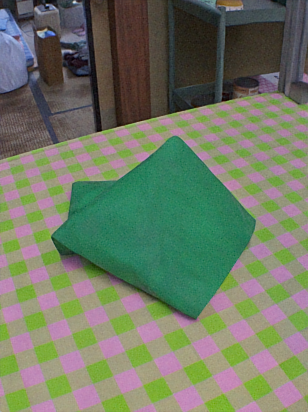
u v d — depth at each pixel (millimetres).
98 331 353
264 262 406
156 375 320
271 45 1415
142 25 1193
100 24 1223
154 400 303
